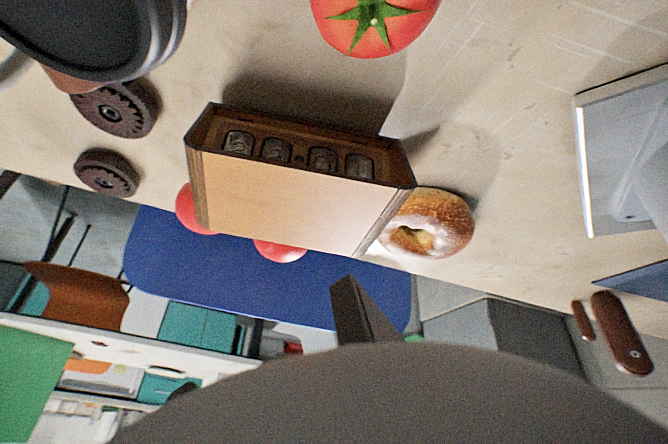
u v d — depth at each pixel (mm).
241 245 521
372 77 217
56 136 308
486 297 1146
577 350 1125
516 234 337
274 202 213
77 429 2823
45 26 101
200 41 212
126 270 467
